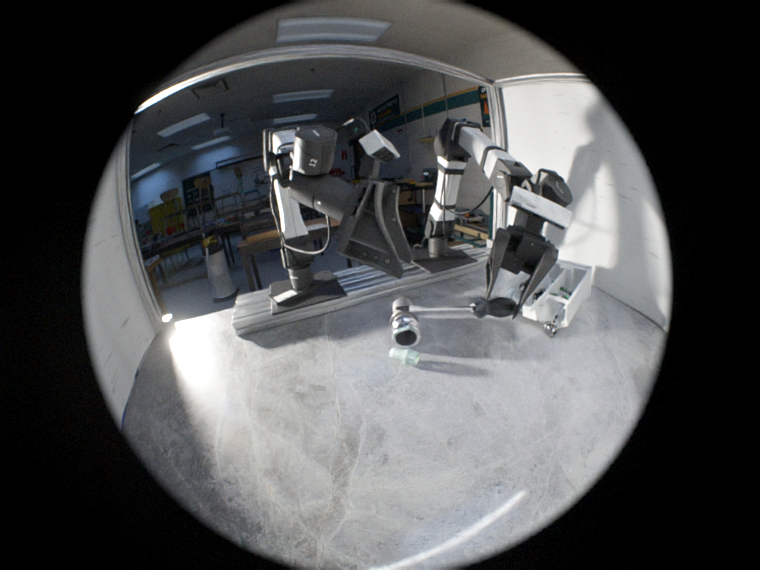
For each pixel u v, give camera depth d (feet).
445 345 1.593
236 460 0.824
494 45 4.456
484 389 1.200
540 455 0.728
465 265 2.548
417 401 1.199
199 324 1.986
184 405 1.080
